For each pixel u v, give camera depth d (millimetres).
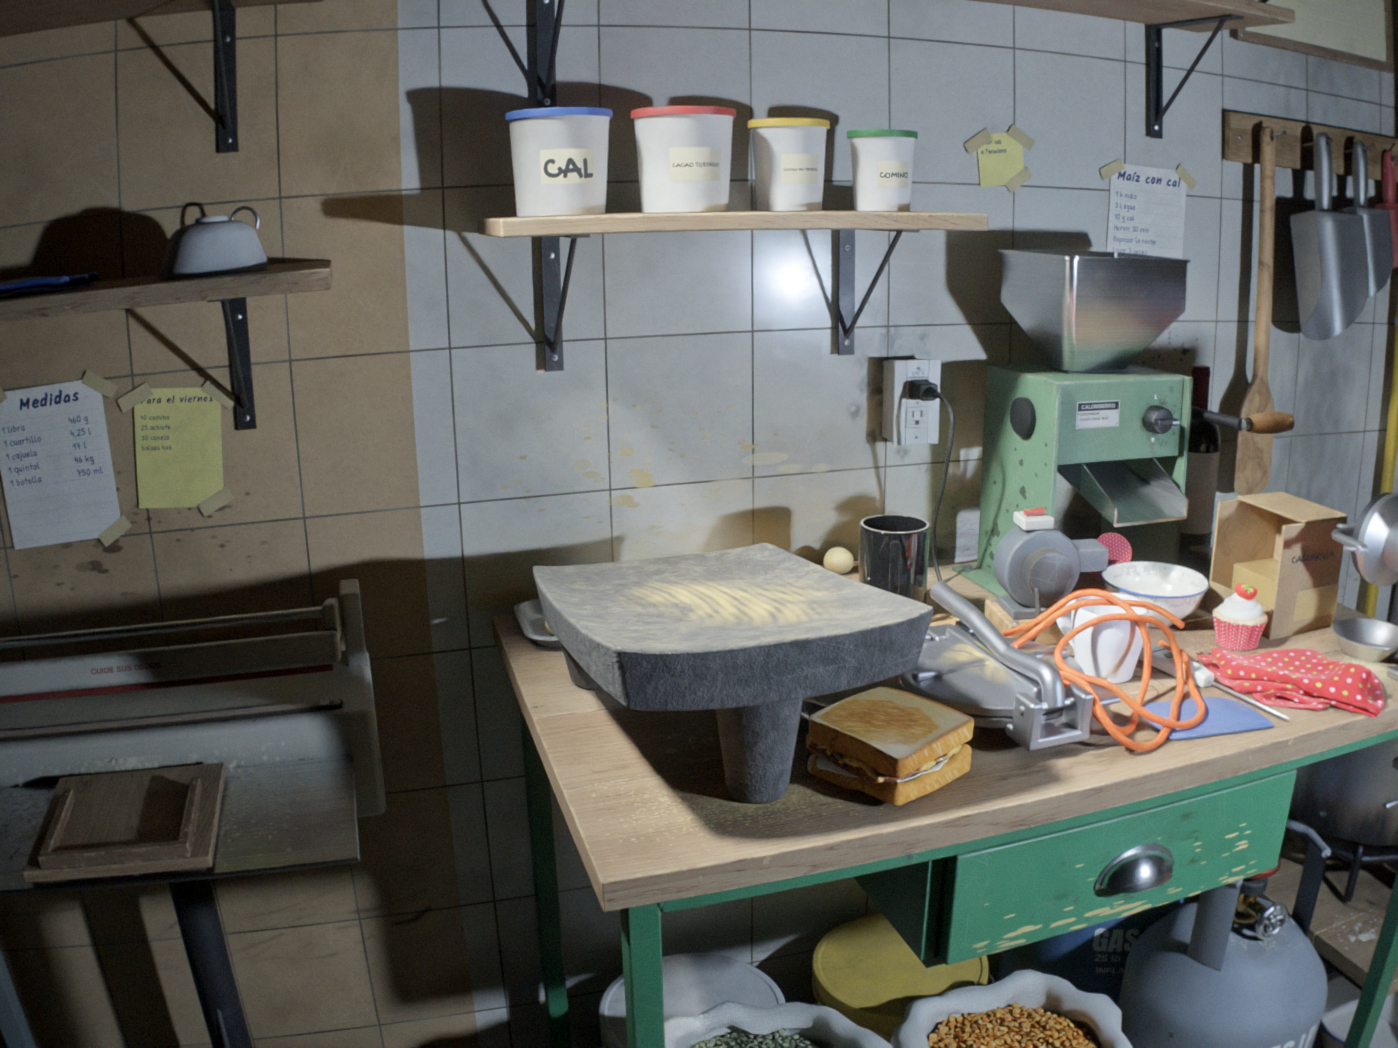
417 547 1493
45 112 1207
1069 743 1139
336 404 1414
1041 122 1593
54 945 1475
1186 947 1428
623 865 945
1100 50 1589
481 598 1535
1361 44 1707
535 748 1535
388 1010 1660
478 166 1388
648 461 1556
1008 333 1665
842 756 1059
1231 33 1647
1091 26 1575
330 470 1433
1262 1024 1336
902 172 1375
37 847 1015
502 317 1448
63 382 1301
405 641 1521
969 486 1712
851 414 1625
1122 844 1122
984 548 1660
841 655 970
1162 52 1603
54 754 1173
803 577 1235
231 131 1281
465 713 1573
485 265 1424
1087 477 1484
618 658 923
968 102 1552
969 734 1073
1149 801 1116
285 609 1461
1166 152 1667
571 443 1518
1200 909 1393
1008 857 1078
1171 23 1539
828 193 1529
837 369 1601
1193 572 1481
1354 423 1928
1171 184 1680
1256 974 1361
